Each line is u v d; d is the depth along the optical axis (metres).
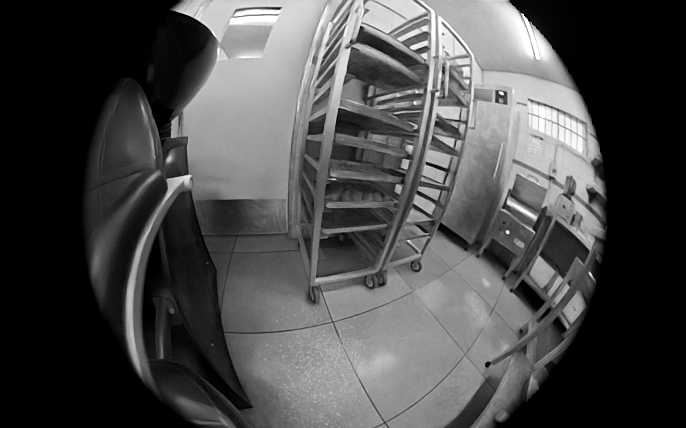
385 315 0.648
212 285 0.490
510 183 1.081
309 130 0.800
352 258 1.031
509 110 0.598
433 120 0.468
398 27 0.389
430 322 0.597
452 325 0.556
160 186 0.066
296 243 1.063
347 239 1.229
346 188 0.661
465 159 1.215
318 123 0.799
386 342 0.506
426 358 0.406
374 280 0.764
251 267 0.761
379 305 0.705
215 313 0.387
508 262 1.063
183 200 0.348
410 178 0.554
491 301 0.659
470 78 0.428
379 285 0.838
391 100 0.688
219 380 0.131
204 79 0.221
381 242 0.719
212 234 0.887
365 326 0.584
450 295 0.770
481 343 0.386
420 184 0.622
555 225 0.457
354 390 0.292
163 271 0.157
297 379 0.306
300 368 0.354
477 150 1.063
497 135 0.813
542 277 0.413
